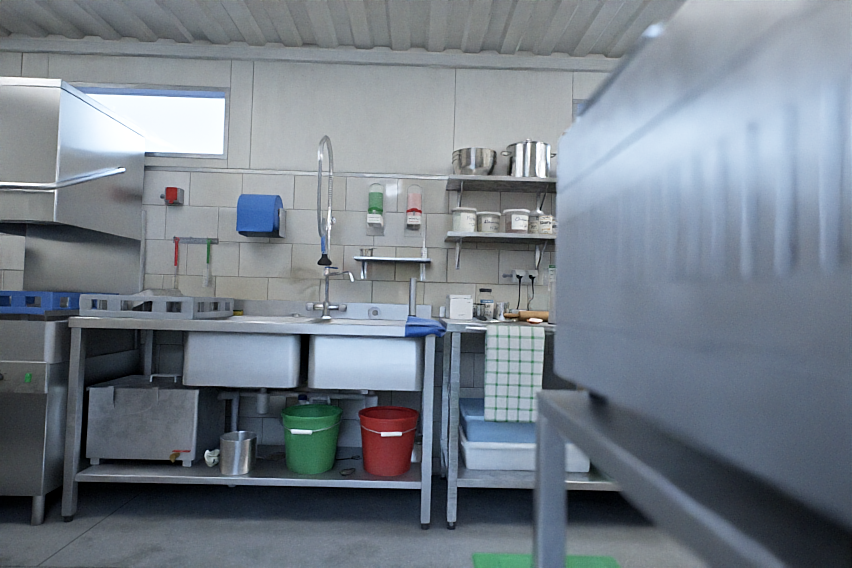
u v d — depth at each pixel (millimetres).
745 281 337
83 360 2203
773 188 314
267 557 1908
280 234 2778
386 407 2503
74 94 2232
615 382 546
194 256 2878
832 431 265
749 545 294
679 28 433
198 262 2877
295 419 2227
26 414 2114
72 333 2177
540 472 753
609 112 586
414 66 2928
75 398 2168
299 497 2482
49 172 2135
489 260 2898
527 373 2096
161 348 2858
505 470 2313
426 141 2918
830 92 273
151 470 2244
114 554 1902
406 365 2233
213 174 2896
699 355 389
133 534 2061
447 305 2750
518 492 2628
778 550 288
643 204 491
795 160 296
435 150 2917
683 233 417
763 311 319
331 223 2888
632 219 515
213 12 2630
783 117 307
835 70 270
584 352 647
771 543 297
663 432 549
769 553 285
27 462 2107
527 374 2096
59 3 2594
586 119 666
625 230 535
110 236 2801
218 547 1973
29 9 2619
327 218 2895
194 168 2895
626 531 2214
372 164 2909
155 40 2908
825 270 273
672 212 436
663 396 442
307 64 2924
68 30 2817
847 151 261
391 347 2235
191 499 2424
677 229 426
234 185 2895
